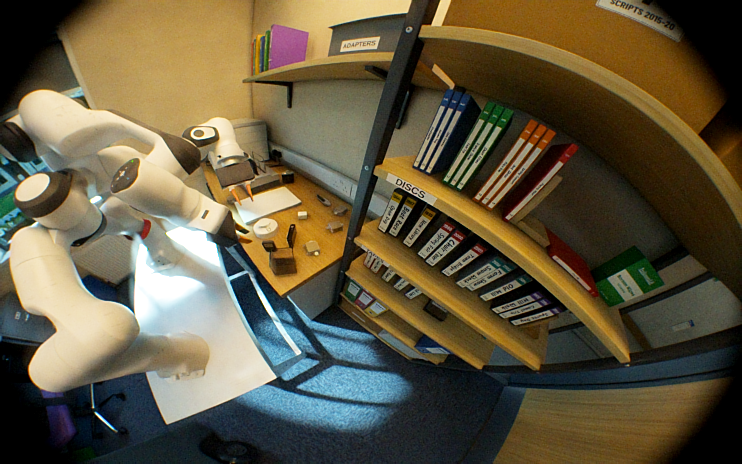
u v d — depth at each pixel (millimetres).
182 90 436
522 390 695
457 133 238
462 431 600
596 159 163
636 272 105
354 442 533
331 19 228
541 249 224
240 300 1113
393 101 180
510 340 321
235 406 543
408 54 116
